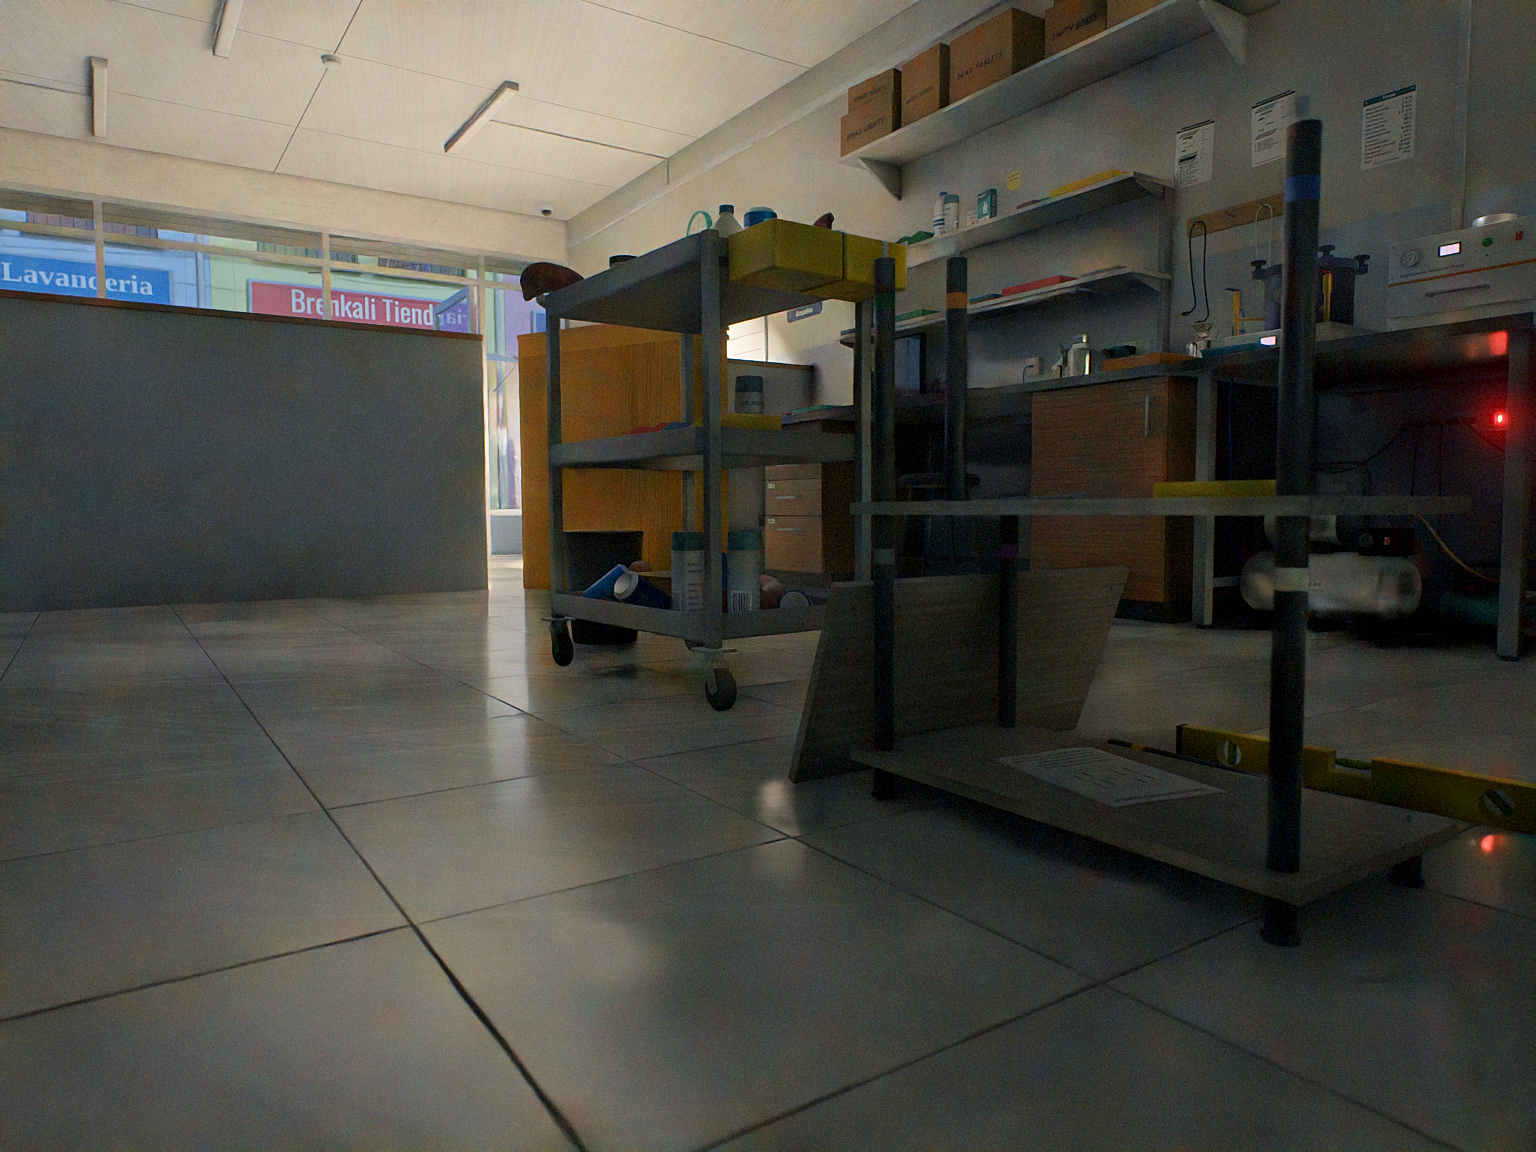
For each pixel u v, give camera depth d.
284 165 6.856
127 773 1.360
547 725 1.649
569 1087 0.615
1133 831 0.910
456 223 7.706
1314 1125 0.573
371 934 0.841
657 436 1.859
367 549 4.237
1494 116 2.796
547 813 1.172
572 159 6.769
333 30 4.937
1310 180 0.766
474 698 1.891
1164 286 3.622
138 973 0.769
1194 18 3.377
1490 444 2.836
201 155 6.656
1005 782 1.074
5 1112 0.593
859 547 1.967
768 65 5.351
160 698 1.907
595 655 2.440
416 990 0.740
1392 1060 0.640
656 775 1.335
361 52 5.174
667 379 4.065
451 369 4.395
